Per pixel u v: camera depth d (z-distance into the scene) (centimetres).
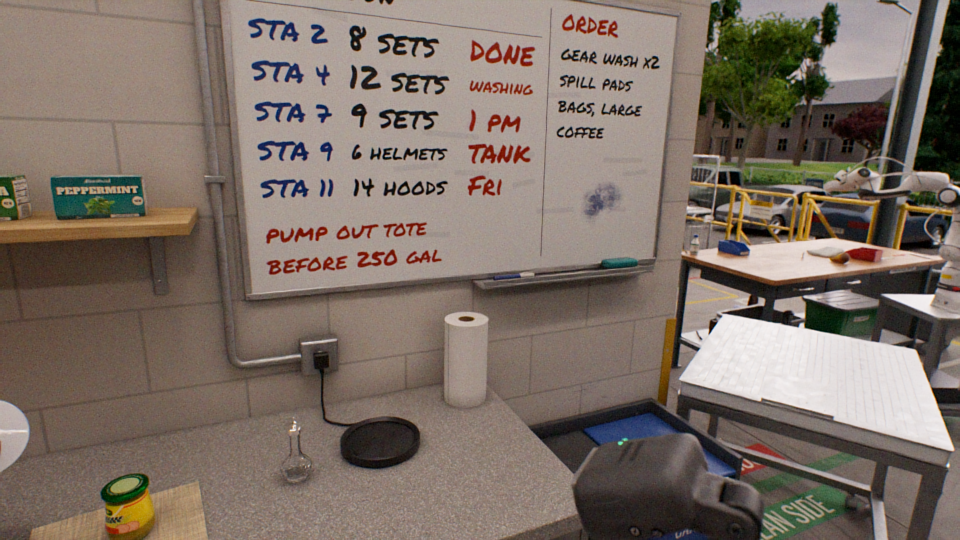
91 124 105.5
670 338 188.5
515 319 159.0
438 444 122.1
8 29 97.2
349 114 124.5
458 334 134.4
